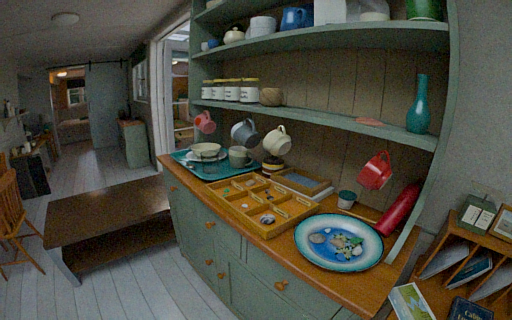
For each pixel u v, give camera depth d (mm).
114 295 935
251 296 668
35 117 2778
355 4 458
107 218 1091
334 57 593
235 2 651
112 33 1867
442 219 452
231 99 828
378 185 411
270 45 636
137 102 3260
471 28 258
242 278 680
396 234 473
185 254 1247
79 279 967
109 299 896
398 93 473
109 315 785
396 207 456
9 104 1486
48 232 851
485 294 221
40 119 2703
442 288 336
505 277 197
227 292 838
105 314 783
